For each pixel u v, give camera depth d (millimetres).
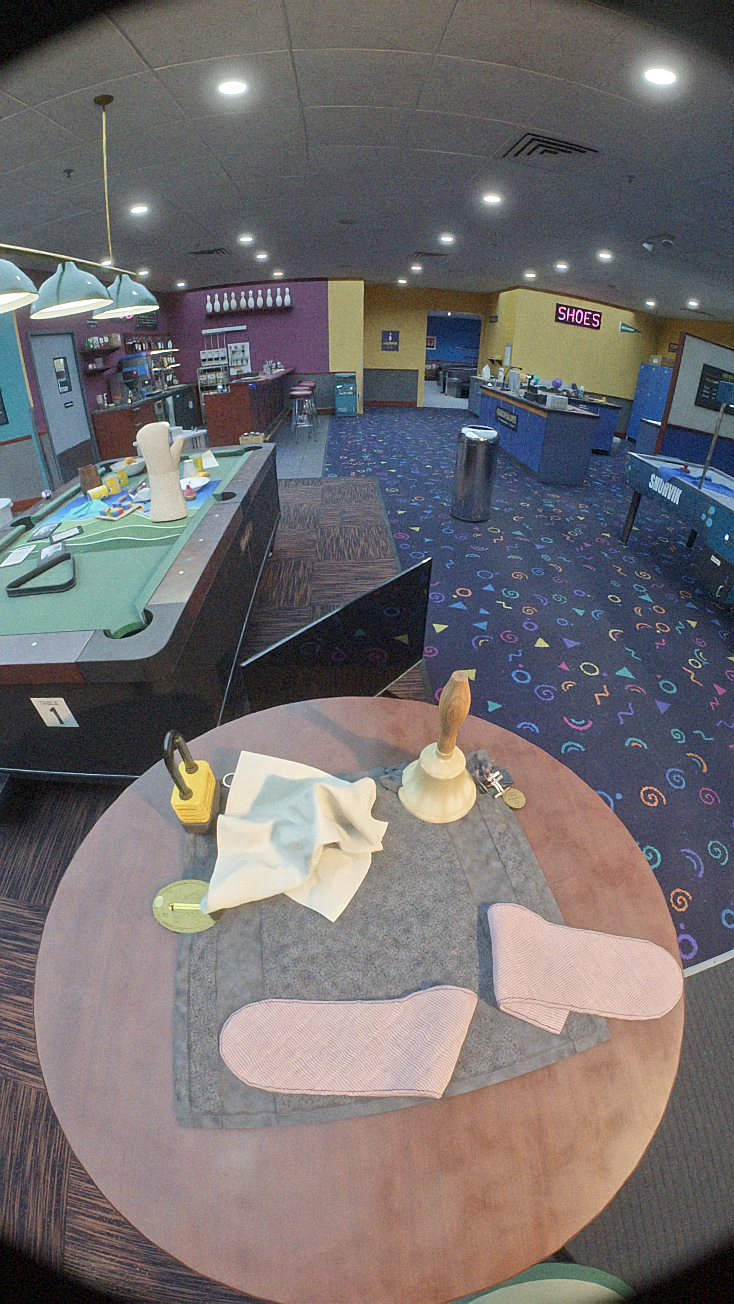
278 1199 163
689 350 3780
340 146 1784
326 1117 212
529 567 3089
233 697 2013
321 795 377
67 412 4487
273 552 3217
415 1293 108
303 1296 105
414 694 2046
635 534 3761
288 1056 245
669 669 2195
